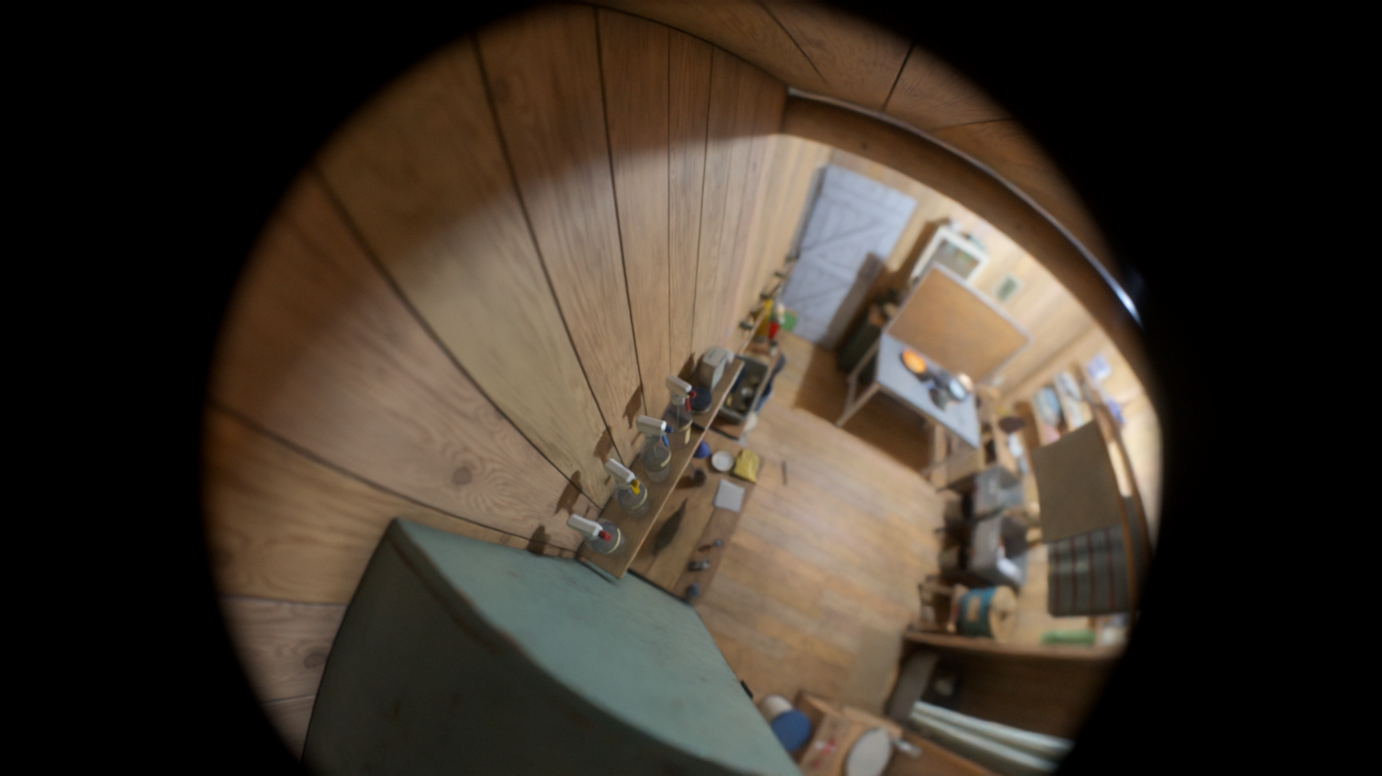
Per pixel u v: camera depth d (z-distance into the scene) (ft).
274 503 0.262
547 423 1.223
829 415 8.746
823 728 3.978
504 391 0.897
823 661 5.708
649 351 1.845
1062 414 3.911
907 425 8.763
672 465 2.644
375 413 0.482
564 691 0.488
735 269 2.654
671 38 0.381
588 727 0.457
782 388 9.139
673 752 0.440
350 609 0.489
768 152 1.676
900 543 6.955
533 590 0.943
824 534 7.093
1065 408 3.523
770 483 7.686
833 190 5.210
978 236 3.952
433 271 0.460
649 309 1.553
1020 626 3.567
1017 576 4.073
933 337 6.127
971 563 5.035
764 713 4.844
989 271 4.433
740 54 0.581
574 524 1.500
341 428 0.403
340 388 0.370
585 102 0.441
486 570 0.813
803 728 4.161
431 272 0.457
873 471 7.922
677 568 4.082
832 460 8.041
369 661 0.437
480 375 0.767
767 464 7.930
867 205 5.047
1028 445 5.222
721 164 1.255
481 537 1.088
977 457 6.545
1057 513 1.410
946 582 6.383
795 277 8.339
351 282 0.294
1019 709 2.386
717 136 1.032
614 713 0.475
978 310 4.610
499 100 0.281
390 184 0.244
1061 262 0.880
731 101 0.882
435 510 0.803
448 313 0.562
